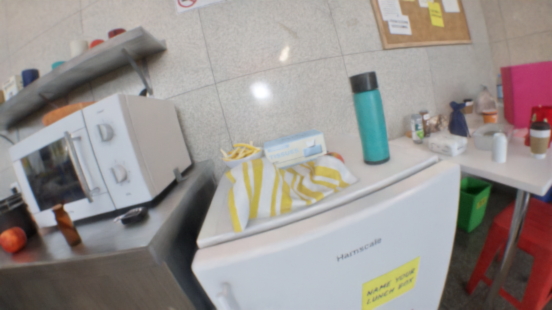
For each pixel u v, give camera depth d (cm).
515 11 76.9
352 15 84.6
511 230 38.1
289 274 28.6
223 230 33.8
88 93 68.3
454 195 33.4
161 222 30.6
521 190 34.8
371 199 32.2
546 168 30.3
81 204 36.1
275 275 28.2
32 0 50.8
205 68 77.5
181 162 63.9
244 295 27.9
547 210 40.7
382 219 30.1
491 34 101.8
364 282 32.2
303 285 29.5
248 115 83.9
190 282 33.5
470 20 99.1
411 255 33.6
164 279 28.4
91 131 34.6
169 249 29.2
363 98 41.4
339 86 88.9
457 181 33.0
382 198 31.4
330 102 89.3
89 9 61.2
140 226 30.4
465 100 94.4
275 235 29.8
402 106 96.9
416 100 98.2
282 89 84.7
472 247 83.6
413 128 79.6
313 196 37.1
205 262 26.5
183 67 75.7
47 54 59.4
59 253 23.0
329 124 90.9
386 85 93.3
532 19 68.1
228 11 75.1
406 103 97.1
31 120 62.0
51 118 36.6
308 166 53.2
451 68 100.5
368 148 44.3
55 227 36.8
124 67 70.3
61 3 56.4
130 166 37.6
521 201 34.8
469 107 93.5
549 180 26.7
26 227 31.4
